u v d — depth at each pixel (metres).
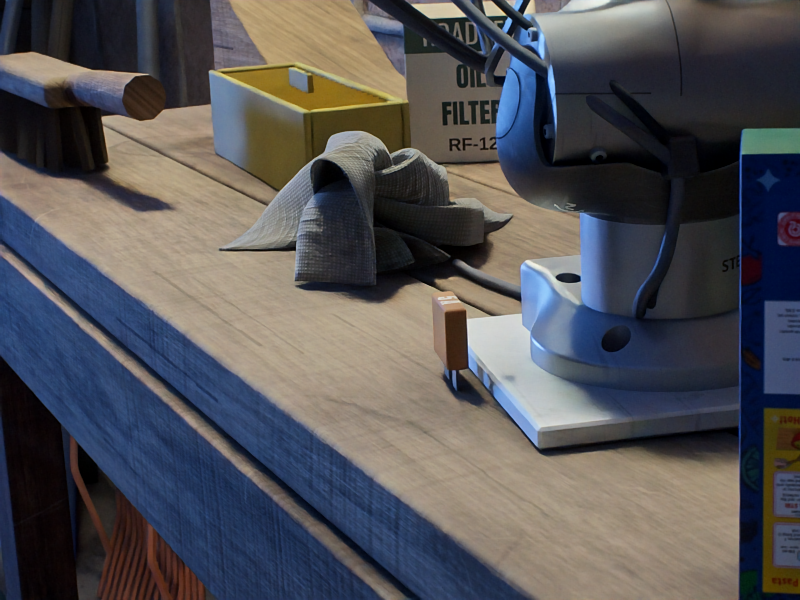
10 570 1.397
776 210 0.463
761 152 0.460
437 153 1.154
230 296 0.856
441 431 0.653
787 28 0.659
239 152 1.170
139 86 1.048
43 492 1.360
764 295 0.469
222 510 0.763
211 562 0.791
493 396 0.690
